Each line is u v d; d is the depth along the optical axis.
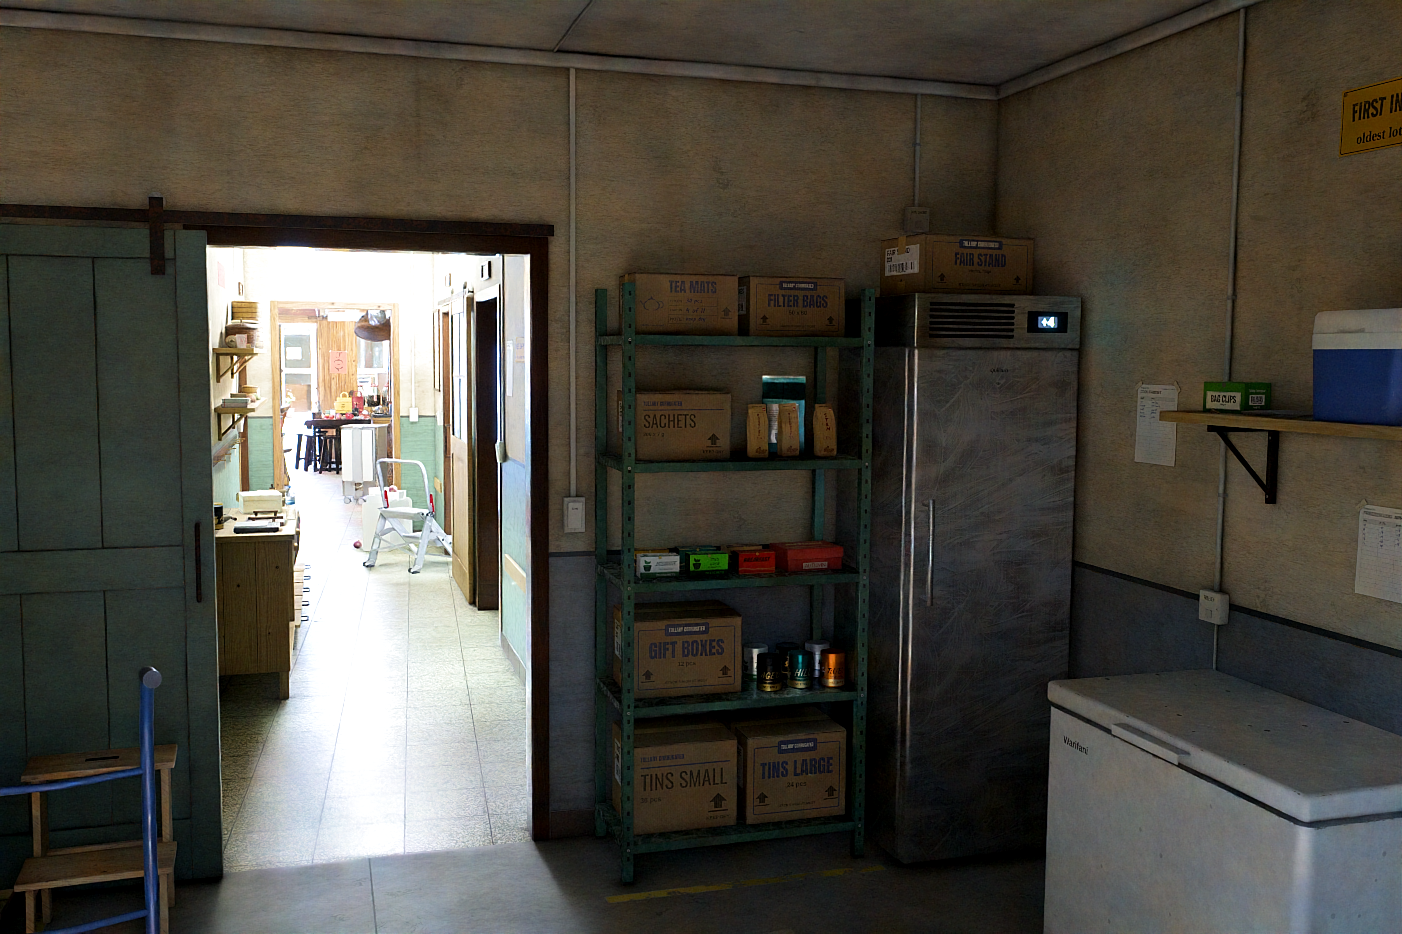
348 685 6.419
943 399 4.002
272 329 10.860
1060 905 3.280
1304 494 3.240
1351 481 3.091
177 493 3.917
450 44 4.051
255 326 8.273
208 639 3.972
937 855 4.141
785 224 4.463
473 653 7.126
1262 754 2.705
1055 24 3.778
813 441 4.541
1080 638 4.213
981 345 4.029
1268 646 3.373
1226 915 2.673
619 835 4.105
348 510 13.534
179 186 3.881
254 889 3.974
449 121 4.098
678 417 4.045
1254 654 3.424
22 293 3.744
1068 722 3.230
